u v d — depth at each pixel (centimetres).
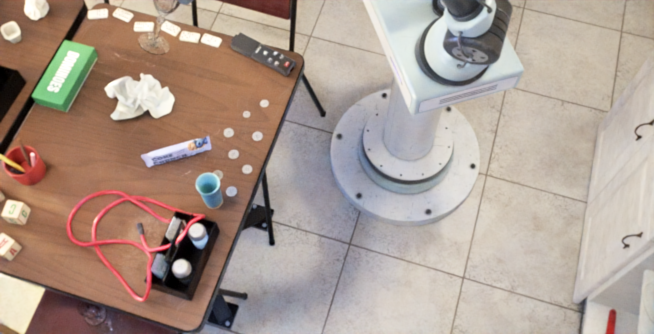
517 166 242.7
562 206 235.8
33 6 175.4
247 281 223.4
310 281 223.4
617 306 205.0
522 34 269.3
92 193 156.0
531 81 259.2
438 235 230.8
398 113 205.4
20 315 218.1
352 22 271.8
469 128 244.3
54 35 176.3
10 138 164.7
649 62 206.6
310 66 262.1
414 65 162.4
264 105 166.6
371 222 232.9
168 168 158.9
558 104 254.6
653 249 167.6
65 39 176.4
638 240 173.7
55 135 162.8
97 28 177.4
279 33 269.2
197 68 171.7
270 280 223.5
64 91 163.5
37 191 156.2
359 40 267.7
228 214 153.7
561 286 222.8
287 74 169.9
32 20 178.5
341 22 271.8
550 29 270.4
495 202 236.4
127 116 163.6
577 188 238.9
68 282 146.4
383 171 226.0
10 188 156.5
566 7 275.5
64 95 163.0
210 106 166.6
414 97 158.8
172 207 153.6
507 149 245.8
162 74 170.9
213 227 145.9
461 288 222.6
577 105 254.4
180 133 163.2
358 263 226.2
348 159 238.5
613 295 198.5
